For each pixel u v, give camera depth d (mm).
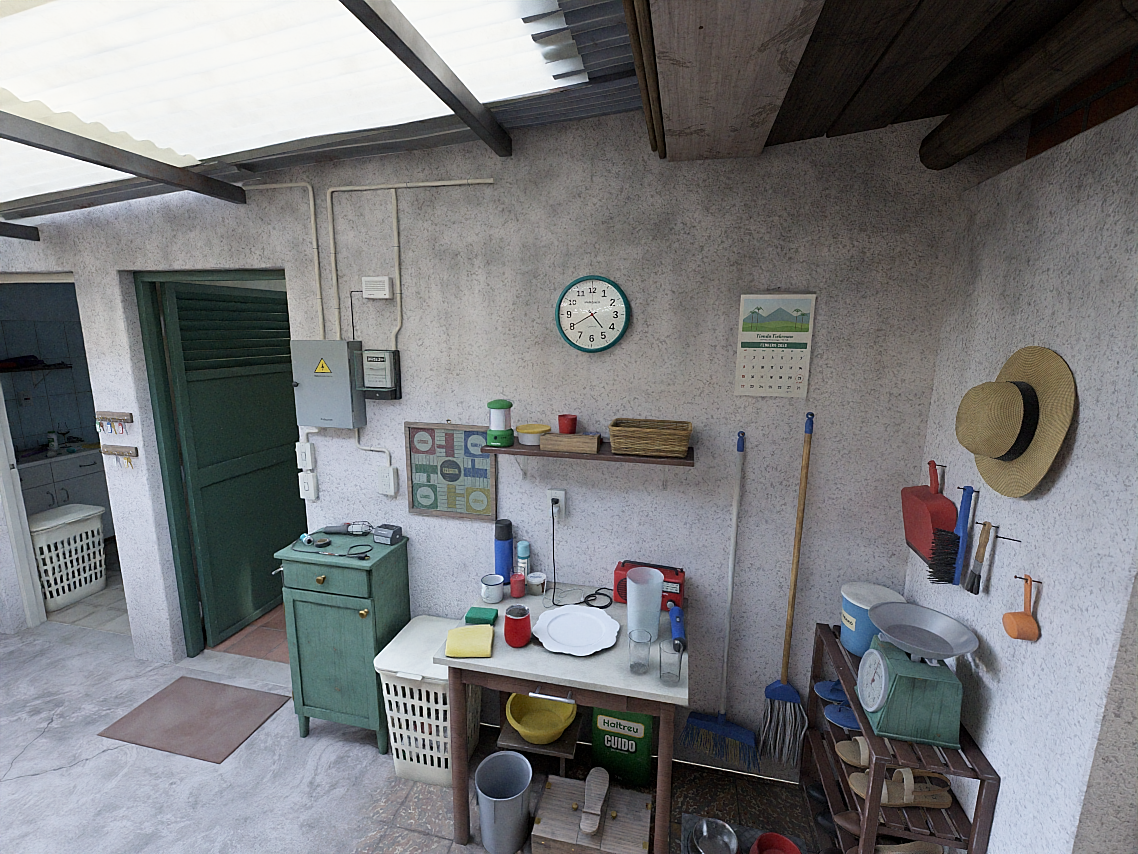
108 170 1923
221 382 2829
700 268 1788
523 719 2072
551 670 1576
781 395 1792
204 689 2533
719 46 1029
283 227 2119
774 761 2007
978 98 1244
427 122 1718
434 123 1730
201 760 2128
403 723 1984
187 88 1403
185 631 2753
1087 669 1009
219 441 2838
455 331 2032
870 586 1782
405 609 2272
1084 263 1070
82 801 1940
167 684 2573
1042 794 1111
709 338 1823
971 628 1406
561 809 1772
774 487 1864
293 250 2127
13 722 2319
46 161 1801
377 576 2044
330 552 2080
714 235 1759
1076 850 1030
